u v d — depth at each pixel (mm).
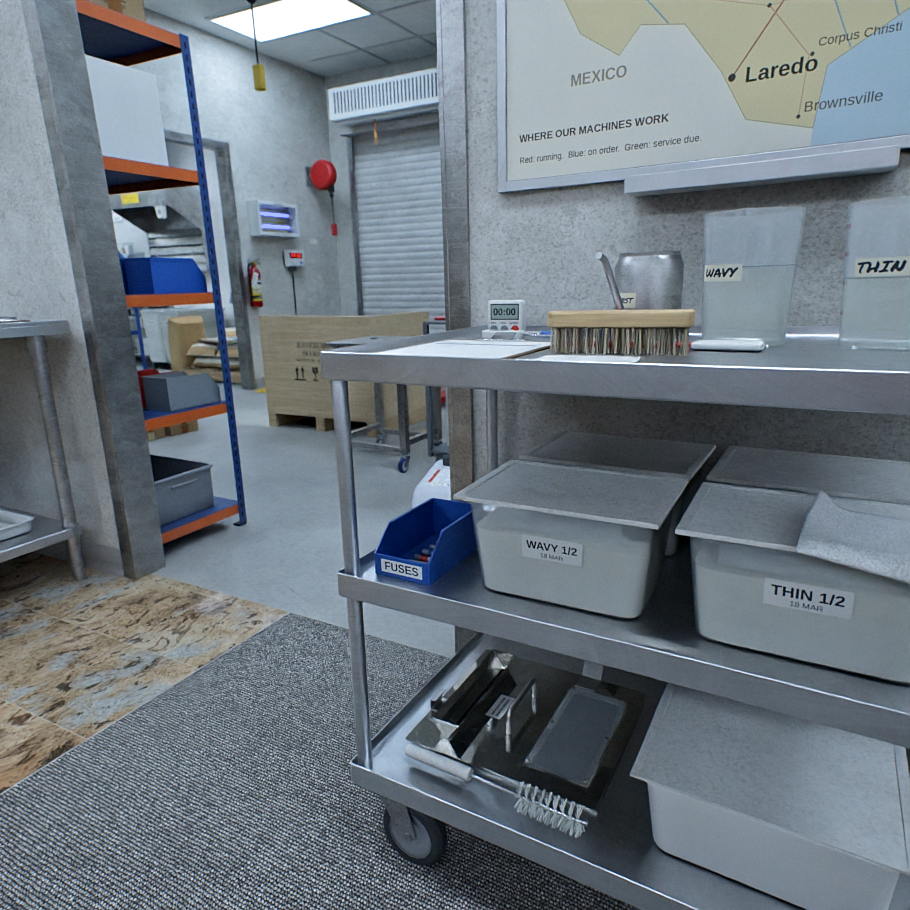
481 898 1113
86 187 2055
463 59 1340
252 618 2043
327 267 7197
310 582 2273
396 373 910
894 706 734
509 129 1325
